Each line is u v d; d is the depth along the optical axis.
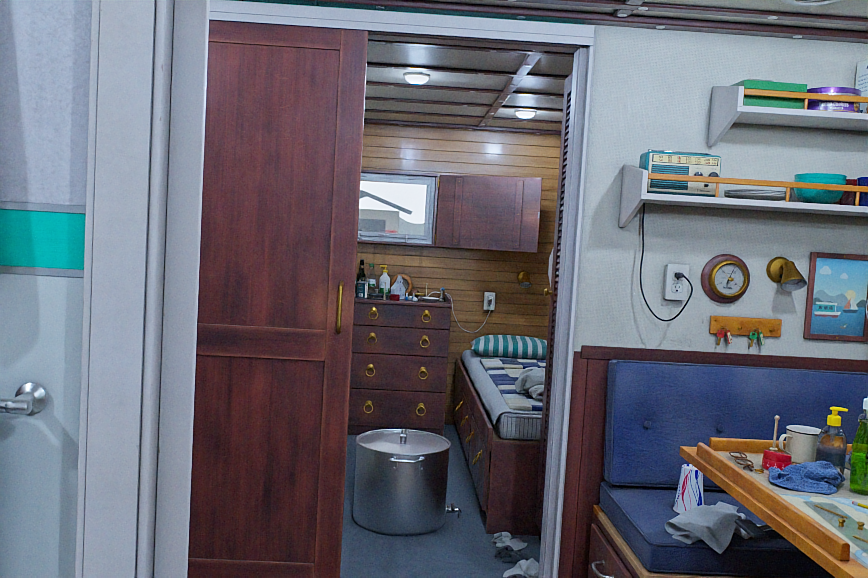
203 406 2.568
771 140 2.615
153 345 0.959
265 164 2.523
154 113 0.939
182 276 0.983
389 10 2.537
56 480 1.013
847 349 2.672
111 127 0.934
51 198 0.989
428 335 4.852
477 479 3.658
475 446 3.818
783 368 2.660
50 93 0.980
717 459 1.882
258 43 2.489
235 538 2.600
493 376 4.159
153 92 0.937
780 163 2.622
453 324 5.288
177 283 0.984
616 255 2.623
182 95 0.969
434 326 4.849
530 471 3.381
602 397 2.653
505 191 5.008
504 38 2.505
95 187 0.938
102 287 0.946
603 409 2.656
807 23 2.499
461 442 4.890
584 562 2.690
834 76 2.609
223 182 2.522
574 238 2.590
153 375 0.964
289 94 2.511
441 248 5.251
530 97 4.048
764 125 2.611
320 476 2.588
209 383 2.563
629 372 2.558
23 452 1.009
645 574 2.122
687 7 2.383
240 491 2.590
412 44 3.022
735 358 2.654
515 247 4.995
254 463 2.586
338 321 2.514
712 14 2.423
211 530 2.596
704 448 1.965
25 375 1.003
